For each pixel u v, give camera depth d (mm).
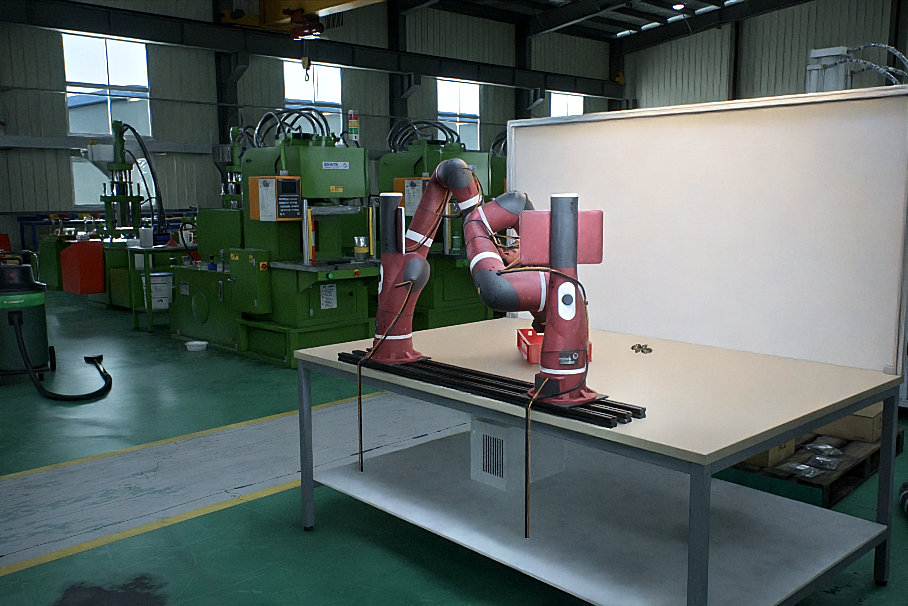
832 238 3115
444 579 3117
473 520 3074
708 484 2144
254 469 4349
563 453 3588
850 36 24077
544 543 2875
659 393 2722
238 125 18714
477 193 3126
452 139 8003
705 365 3145
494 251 2657
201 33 18224
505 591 3023
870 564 3243
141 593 3036
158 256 10363
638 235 3729
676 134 3543
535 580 3106
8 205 16474
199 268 7869
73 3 16366
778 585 2576
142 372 6674
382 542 3444
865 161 3006
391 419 5266
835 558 2763
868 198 3010
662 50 28305
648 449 2224
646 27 28598
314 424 5167
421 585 3072
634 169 3712
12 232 16566
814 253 3168
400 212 2961
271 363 6966
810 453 4129
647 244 3700
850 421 4336
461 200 3117
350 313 7141
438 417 5305
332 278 6588
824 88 5604
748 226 3348
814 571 2670
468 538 2918
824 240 3136
